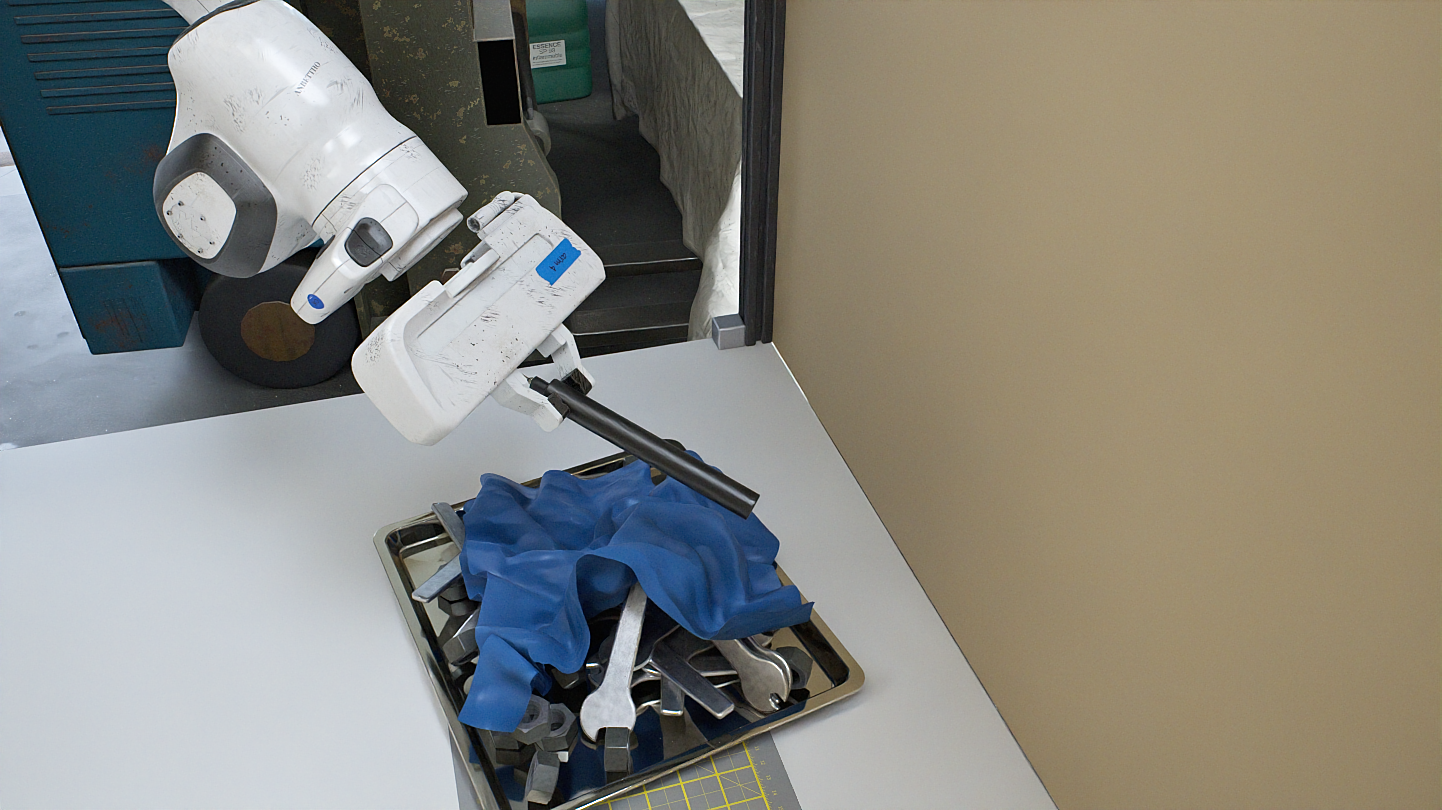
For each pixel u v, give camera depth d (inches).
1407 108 16.46
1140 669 25.62
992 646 32.79
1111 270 24.10
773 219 44.91
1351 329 18.14
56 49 73.52
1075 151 24.62
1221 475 21.80
